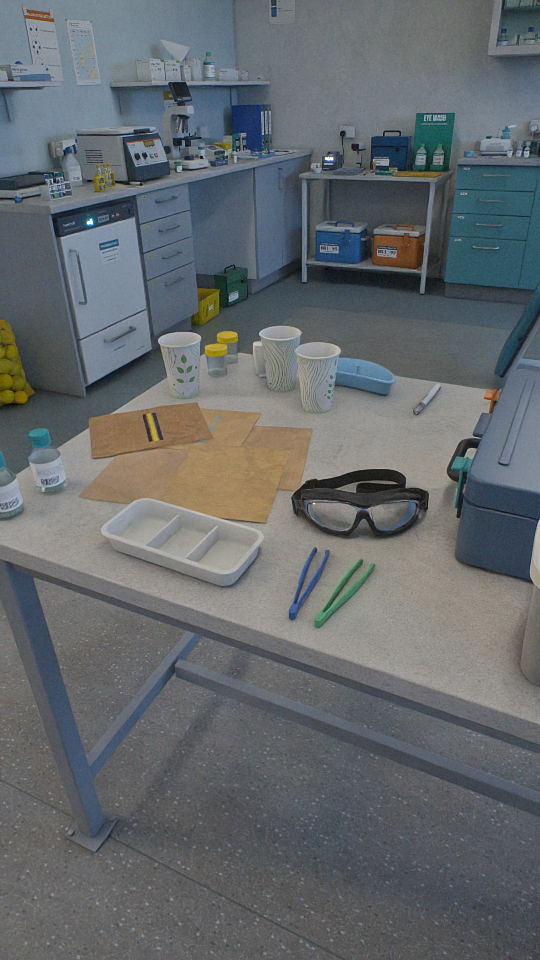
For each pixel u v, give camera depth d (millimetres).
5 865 1253
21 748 1478
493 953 1106
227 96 4872
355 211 5039
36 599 978
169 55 4164
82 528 851
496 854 1248
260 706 1379
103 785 1393
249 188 4327
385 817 1317
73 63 3462
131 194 3153
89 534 838
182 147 4497
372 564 757
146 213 3320
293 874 1226
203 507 882
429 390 1209
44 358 3172
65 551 808
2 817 1337
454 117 4341
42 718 1107
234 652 1715
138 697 1373
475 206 4129
